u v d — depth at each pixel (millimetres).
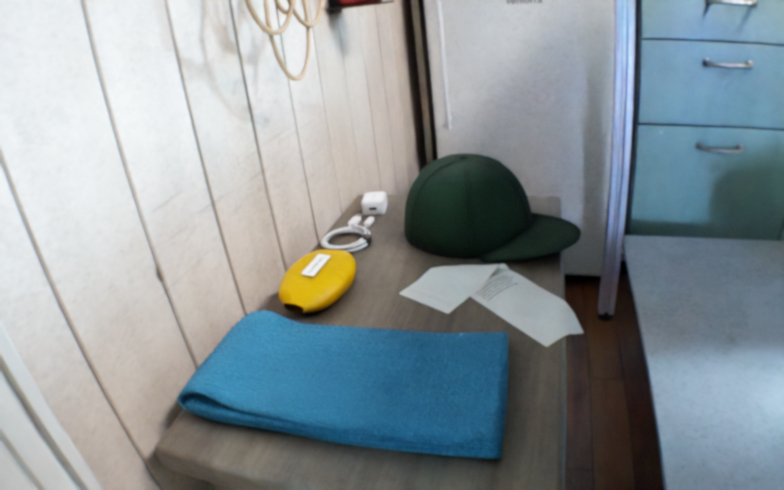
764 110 1045
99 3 353
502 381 412
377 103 1047
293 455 391
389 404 403
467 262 639
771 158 1091
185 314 488
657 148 1172
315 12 743
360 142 960
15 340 300
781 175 1102
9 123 289
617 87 975
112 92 380
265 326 509
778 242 1040
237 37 552
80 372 357
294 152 707
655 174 1204
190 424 429
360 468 374
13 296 299
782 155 1079
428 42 1183
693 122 1115
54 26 315
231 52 543
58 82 326
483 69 1178
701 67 1049
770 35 962
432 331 522
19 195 302
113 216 393
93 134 366
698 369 737
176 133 465
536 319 516
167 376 460
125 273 408
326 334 504
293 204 710
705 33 1010
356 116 934
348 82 889
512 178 656
